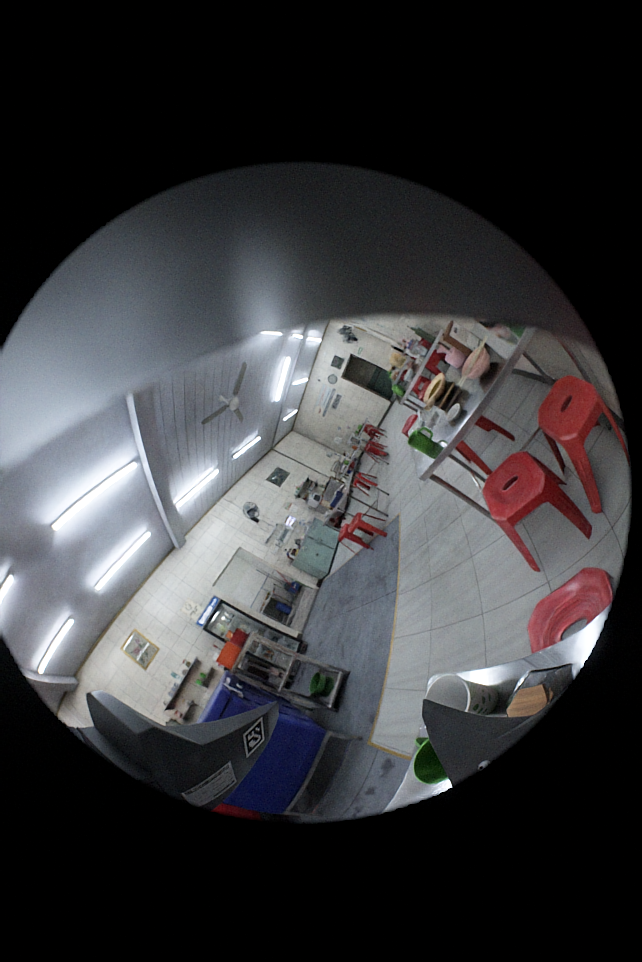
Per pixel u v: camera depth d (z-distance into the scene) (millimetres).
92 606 1864
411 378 1759
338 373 6447
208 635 2907
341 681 1470
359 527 2899
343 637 2011
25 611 700
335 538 4759
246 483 5713
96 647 1902
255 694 1176
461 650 702
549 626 202
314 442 8511
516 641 449
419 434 781
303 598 5165
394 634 1301
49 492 1039
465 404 612
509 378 1076
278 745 662
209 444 3474
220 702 774
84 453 1317
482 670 178
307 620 3683
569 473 475
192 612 3080
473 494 1234
